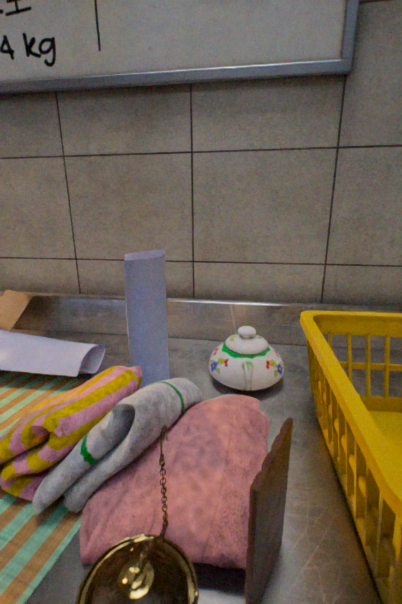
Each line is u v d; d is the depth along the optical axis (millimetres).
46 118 612
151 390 301
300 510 295
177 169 600
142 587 190
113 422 280
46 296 678
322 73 512
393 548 197
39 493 281
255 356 462
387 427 391
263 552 212
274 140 560
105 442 280
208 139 577
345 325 409
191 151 587
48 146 626
